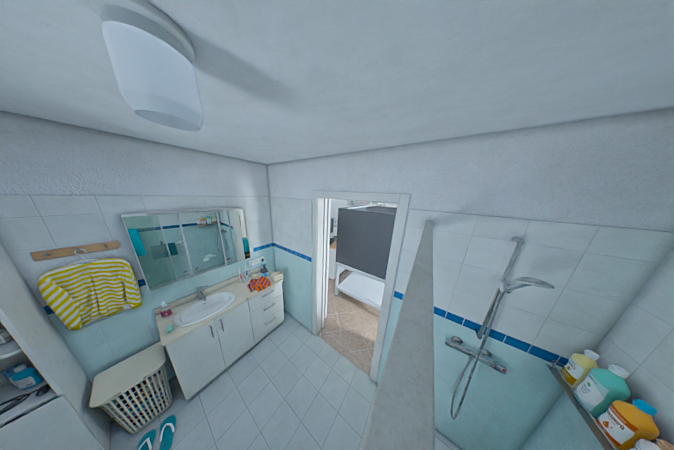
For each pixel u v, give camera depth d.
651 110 0.523
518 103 0.517
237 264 1.874
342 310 2.545
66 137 0.890
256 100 0.568
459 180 0.865
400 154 1.017
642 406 0.487
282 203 1.918
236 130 0.868
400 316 0.192
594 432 0.554
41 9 0.297
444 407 1.190
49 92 0.576
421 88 0.467
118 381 1.091
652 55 0.334
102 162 1.000
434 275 1.038
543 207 0.707
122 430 1.205
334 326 2.232
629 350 0.595
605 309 0.659
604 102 0.493
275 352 1.837
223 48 0.363
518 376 0.882
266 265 2.239
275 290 1.951
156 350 1.307
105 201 1.033
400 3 0.263
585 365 0.650
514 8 0.263
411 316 0.193
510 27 0.292
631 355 0.587
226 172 1.597
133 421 1.156
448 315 1.037
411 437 0.096
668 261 0.550
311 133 0.863
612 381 0.562
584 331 0.706
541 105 0.522
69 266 0.944
